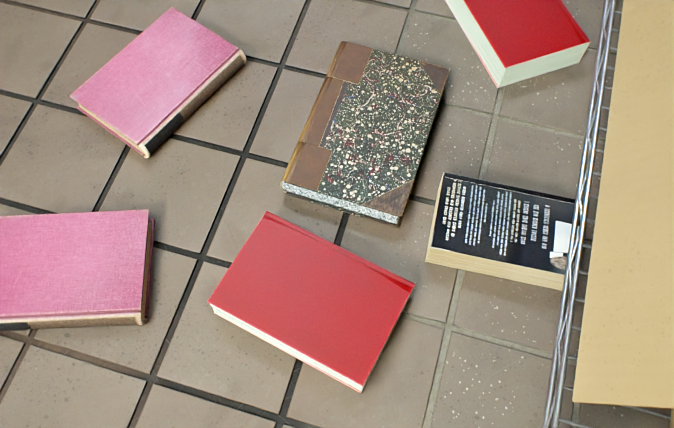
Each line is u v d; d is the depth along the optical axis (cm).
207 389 70.0
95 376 70.8
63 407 69.3
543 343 71.9
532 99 86.7
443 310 73.7
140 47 87.4
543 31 86.1
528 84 87.8
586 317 49.0
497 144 83.6
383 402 69.3
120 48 91.3
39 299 71.6
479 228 73.1
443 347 72.2
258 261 71.8
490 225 73.3
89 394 69.9
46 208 80.1
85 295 71.8
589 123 67.9
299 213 79.4
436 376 70.8
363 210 77.8
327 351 67.3
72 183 81.6
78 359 72.0
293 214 79.3
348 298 69.8
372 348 67.4
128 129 81.5
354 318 68.8
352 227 78.5
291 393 70.2
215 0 95.1
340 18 93.3
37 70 89.6
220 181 81.5
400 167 78.0
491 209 74.2
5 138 84.7
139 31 92.9
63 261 73.6
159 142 82.3
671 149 50.2
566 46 84.9
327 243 72.7
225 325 73.2
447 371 70.7
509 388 69.8
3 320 70.7
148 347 72.2
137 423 68.6
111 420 68.7
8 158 83.3
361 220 78.9
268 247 72.6
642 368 43.4
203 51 87.0
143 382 70.4
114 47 91.4
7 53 91.1
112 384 70.4
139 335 72.8
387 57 85.4
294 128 85.0
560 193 80.3
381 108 81.8
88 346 72.3
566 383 70.0
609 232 51.2
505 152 83.0
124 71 85.6
